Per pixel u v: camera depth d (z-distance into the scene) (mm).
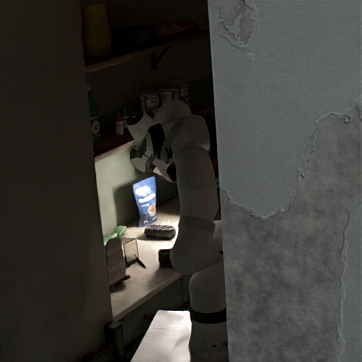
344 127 493
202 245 2220
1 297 1991
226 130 545
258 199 548
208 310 2320
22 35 1932
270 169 535
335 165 505
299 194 528
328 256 530
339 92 487
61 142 2108
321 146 507
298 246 541
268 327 579
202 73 3639
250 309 583
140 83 3263
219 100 541
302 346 566
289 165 525
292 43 495
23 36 1935
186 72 3530
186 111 2336
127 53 2821
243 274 577
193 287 2323
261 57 511
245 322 590
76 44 2103
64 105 2098
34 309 2101
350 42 472
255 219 555
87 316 2295
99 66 2687
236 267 578
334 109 493
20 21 1919
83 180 2204
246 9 506
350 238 515
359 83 477
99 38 2766
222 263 2315
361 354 539
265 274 565
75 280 2230
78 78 2129
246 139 538
